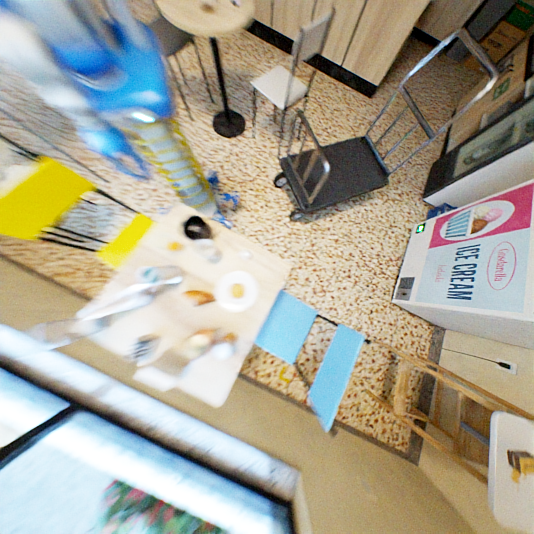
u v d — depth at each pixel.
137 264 0.577
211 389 0.532
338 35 1.625
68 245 0.703
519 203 0.894
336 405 0.492
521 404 0.899
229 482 0.609
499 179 1.258
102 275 1.207
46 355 0.639
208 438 0.657
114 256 0.826
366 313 1.419
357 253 1.521
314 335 1.325
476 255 0.967
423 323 1.470
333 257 1.482
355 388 1.287
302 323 0.884
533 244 0.771
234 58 1.794
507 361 1.008
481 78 2.326
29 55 0.235
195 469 0.599
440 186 1.518
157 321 0.550
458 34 0.795
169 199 1.387
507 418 0.619
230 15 0.882
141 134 0.661
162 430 0.642
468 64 2.309
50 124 1.378
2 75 1.407
